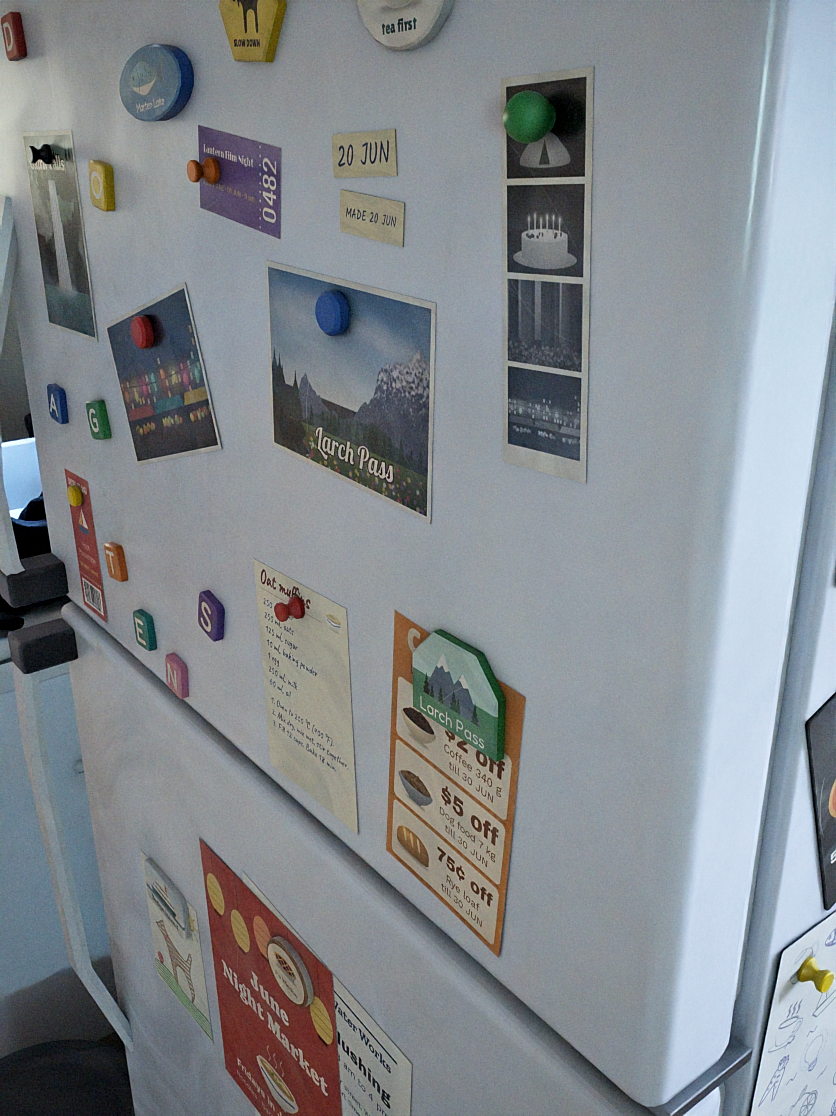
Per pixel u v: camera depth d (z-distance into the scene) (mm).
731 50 322
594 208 380
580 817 469
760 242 340
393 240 476
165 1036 1106
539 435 430
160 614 824
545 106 376
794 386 374
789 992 529
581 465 415
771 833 482
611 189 372
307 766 677
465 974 591
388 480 526
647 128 353
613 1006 482
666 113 346
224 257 606
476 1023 585
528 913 519
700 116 336
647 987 461
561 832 482
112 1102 1495
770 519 390
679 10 333
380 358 506
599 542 418
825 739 469
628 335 381
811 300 365
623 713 431
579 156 379
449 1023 610
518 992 544
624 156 364
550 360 415
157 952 1051
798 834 485
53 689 1601
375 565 555
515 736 492
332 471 566
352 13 462
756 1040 527
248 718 736
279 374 586
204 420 677
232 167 574
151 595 830
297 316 557
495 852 528
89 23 675
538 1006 532
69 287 811
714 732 412
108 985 1835
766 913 497
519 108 375
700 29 329
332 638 611
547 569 447
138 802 986
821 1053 585
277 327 576
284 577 641
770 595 407
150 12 607
